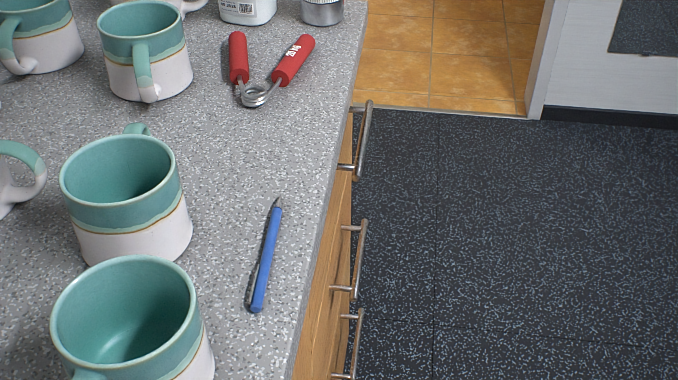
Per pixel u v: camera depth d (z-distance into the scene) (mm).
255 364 491
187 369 432
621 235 1860
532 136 2217
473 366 1530
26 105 752
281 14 929
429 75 2516
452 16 2892
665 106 2203
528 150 2158
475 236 1855
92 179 576
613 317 1640
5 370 486
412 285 1717
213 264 567
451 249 1816
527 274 1747
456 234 1861
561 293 1698
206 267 564
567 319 1634
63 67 812
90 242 532
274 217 599
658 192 2001
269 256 563
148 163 587
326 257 889
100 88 780
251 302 526
